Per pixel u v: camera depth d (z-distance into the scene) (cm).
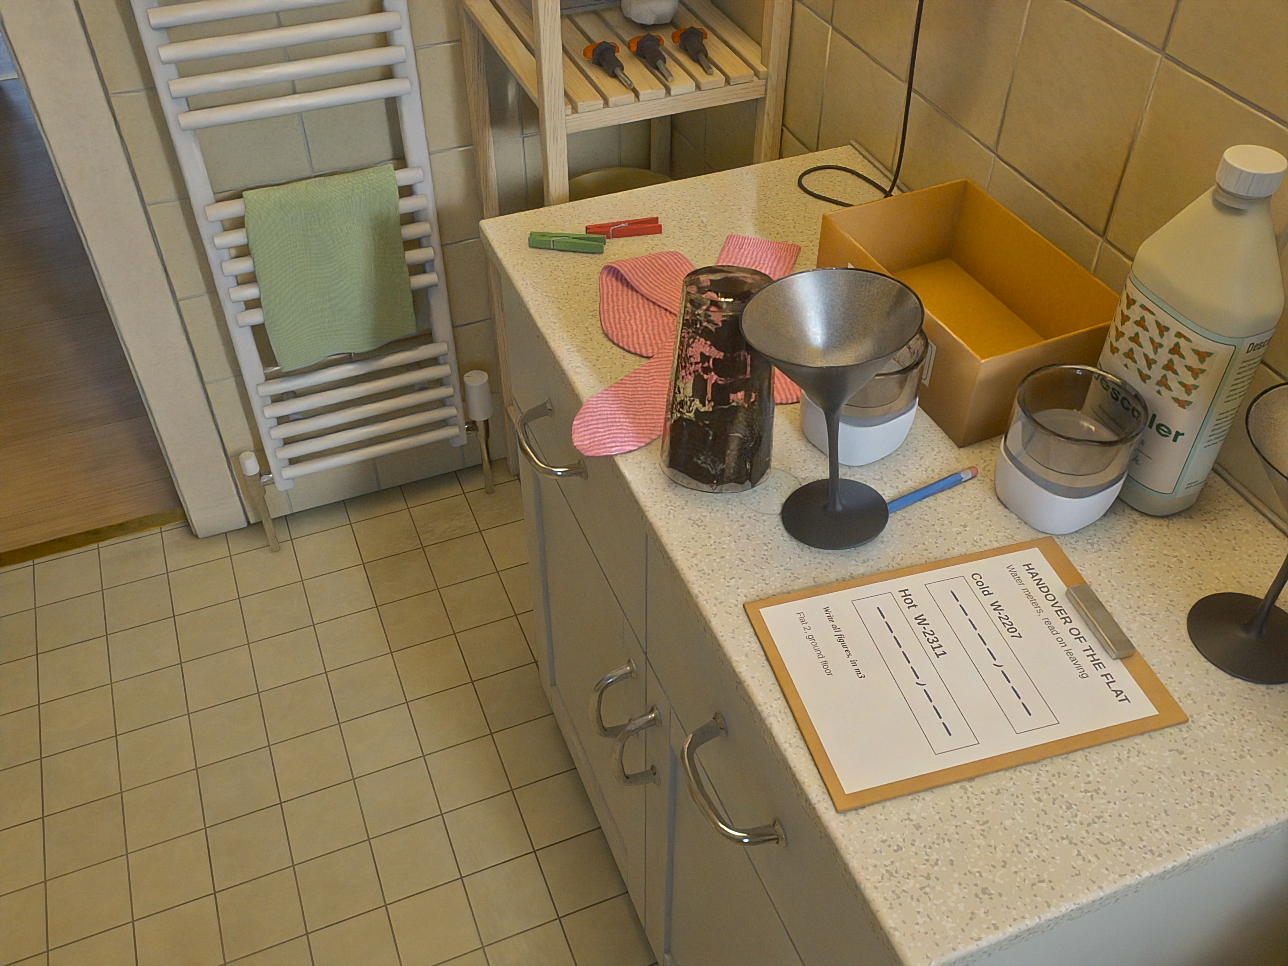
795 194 120.5
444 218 177.1
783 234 114.9
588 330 103.5
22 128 304.3
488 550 196.7
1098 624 77.8
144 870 155.0
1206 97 82.7
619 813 141.2
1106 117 92.1
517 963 146.0
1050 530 85.0
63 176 152.1
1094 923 70.9
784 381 97.5
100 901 152.0
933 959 62.7
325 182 155.8
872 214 103.7
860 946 72.7
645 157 183.6
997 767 70.8
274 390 173.6
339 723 171.7
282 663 179.6
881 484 89.3
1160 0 84.3
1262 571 82.9
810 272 79.5
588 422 94.1
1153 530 85.8
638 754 118.7
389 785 164.2
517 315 118.2
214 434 185.9
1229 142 81.9
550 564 141.2
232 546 197.3
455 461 209.3
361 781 164.6
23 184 283.7
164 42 138.5
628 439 92.2
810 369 71.5
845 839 67.8
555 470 107.7
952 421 92.0
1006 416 92.0
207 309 172.1
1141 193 90.7
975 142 108.5
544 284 108.7
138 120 151.5
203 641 182.7
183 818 160.5
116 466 211.6
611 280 108.2
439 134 168.2
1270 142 78.8
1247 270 73.6
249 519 200.2
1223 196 73.2
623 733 106.0
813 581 82.1
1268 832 69.4
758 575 82.5
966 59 106.5
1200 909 77.6
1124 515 86.9
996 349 100.9
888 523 86.2
